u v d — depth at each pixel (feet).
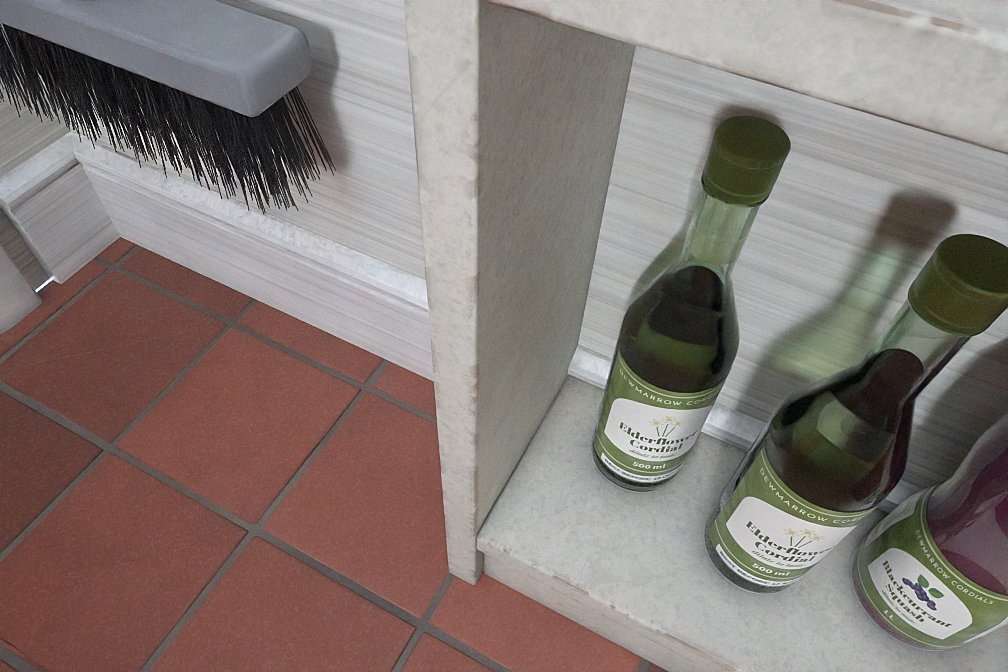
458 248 0.856
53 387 2.113
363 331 2.156
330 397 2.125
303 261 2.039
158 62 1.292
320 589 1.776
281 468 1.977
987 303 0.821
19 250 2.232
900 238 1.169
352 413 2.093
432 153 0.762
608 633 1.687
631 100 1.222
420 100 0.716
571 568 1.496
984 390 1.303
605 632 1.692
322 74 1.530
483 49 0.653
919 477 1.544
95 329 2.251
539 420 1.695
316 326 2.281
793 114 1.106
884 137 1.065
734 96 1.130
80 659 1.659
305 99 1.612
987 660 1.410
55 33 1.381
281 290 2.218
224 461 1.984
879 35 0.480
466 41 0.640
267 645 1.691
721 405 1.682
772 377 1.539
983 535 1.128
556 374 1.660
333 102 1.576
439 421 1.216
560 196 1.087
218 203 2.068
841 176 1.141
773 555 1.312
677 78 1.154
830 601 1.472
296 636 1.706
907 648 1.419
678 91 1.169
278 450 2.011
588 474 1.632
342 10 1.380
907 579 1.300
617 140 1.294
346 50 1.449
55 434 2.017
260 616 1.731
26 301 2.253
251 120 1.344
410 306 1.945
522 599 1.778
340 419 2.089
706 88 1.143
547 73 0.828
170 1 1.349
